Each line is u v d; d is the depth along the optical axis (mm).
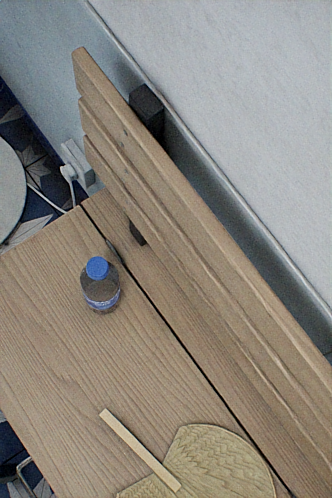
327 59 485
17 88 1652
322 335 824
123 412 1209
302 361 762
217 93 680
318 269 723
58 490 1168
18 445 1615
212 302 968
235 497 1174
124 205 1096
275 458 1201
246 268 771
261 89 596
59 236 1290
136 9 731
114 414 1207
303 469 1199
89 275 1052
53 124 1524
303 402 863
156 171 816
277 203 713
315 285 757
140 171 881
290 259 771
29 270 1270
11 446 1613
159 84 806
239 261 773
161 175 808
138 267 1282
